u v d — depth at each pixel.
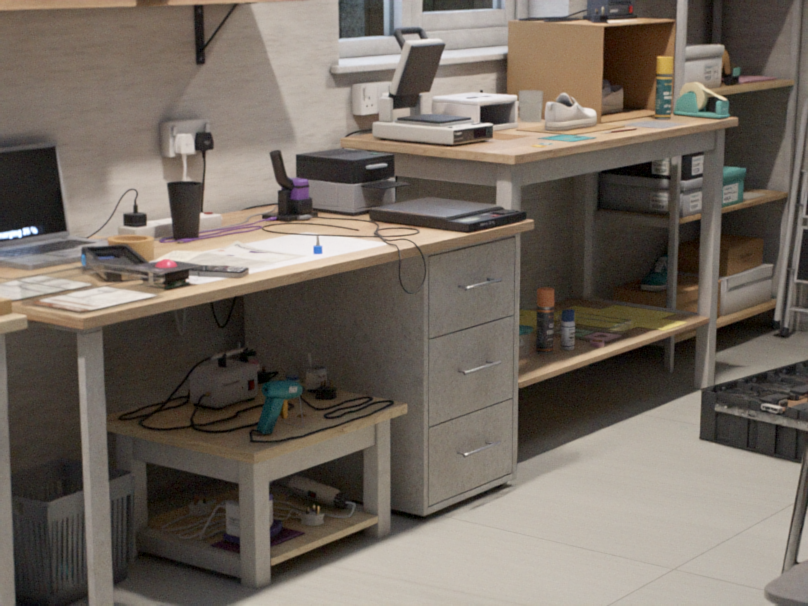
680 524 4.743
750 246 6.825
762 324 7.121
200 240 4.472
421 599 4.192
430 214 4.691
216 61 4.826
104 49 4.503
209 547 4.341
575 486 5.051
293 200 4.802
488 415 4.891
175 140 4.694
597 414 5.799
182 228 4.449
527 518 4.773
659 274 6.449
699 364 6.112
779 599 2.092
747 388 5.573
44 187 4.354
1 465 3.652
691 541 4.613
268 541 4.250
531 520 4.757
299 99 5.117
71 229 4.502
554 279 6.354
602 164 5.365
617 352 5.586
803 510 3.236
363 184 4.876
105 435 3.743
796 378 5.712
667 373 6.344
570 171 5.227
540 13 6.231
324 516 4.576
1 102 4.270
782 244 6.956
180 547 4.364
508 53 5.829
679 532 4.680
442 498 4.773
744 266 6.807
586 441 5.493
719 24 6.928
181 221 4.443
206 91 4.812
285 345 4.865
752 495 4.994
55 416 4.553
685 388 6.141
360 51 5.554
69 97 4.434
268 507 4.231
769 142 6.961
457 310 4.698
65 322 3.621
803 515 3.240
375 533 4.606
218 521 4.516
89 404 3.694
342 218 4.814
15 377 4.429
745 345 6.785
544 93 5.783
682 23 6.049
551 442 5.477
